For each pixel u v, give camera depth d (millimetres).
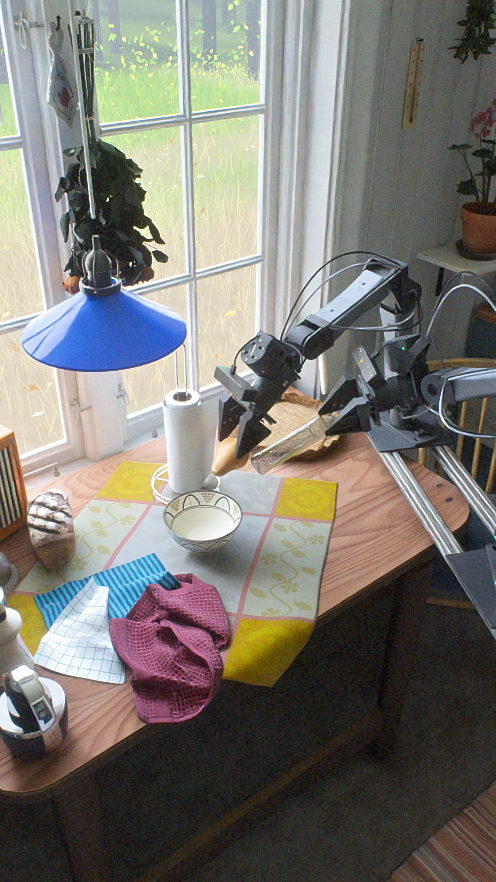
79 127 1381
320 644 2265
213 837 1572
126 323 1194
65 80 1308
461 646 2266
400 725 2034
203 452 1626
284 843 1764
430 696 2114
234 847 1755
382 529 1566
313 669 2187
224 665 1260
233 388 1437
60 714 1092
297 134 1703
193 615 1314
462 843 1765
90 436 1742
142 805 1837
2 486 1462
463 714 2066
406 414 1781
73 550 1437
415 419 1807
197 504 1544
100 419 1723
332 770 1921
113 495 1648
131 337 1186
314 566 1469
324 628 2318
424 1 1652
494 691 2131
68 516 1442
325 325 1471
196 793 1865
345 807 1840
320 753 1736
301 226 1840
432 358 2332
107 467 1737
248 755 1954
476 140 1983
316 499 1645
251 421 1448
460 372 1323
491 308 2314
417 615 1665
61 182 1376
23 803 1079
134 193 1401
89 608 1360
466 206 1998
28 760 1116
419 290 1571
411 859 1732
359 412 1403
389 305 1587
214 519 1542
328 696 2110
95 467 1736
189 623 1329
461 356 2434
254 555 1493
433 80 1781
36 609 1366
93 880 1339
